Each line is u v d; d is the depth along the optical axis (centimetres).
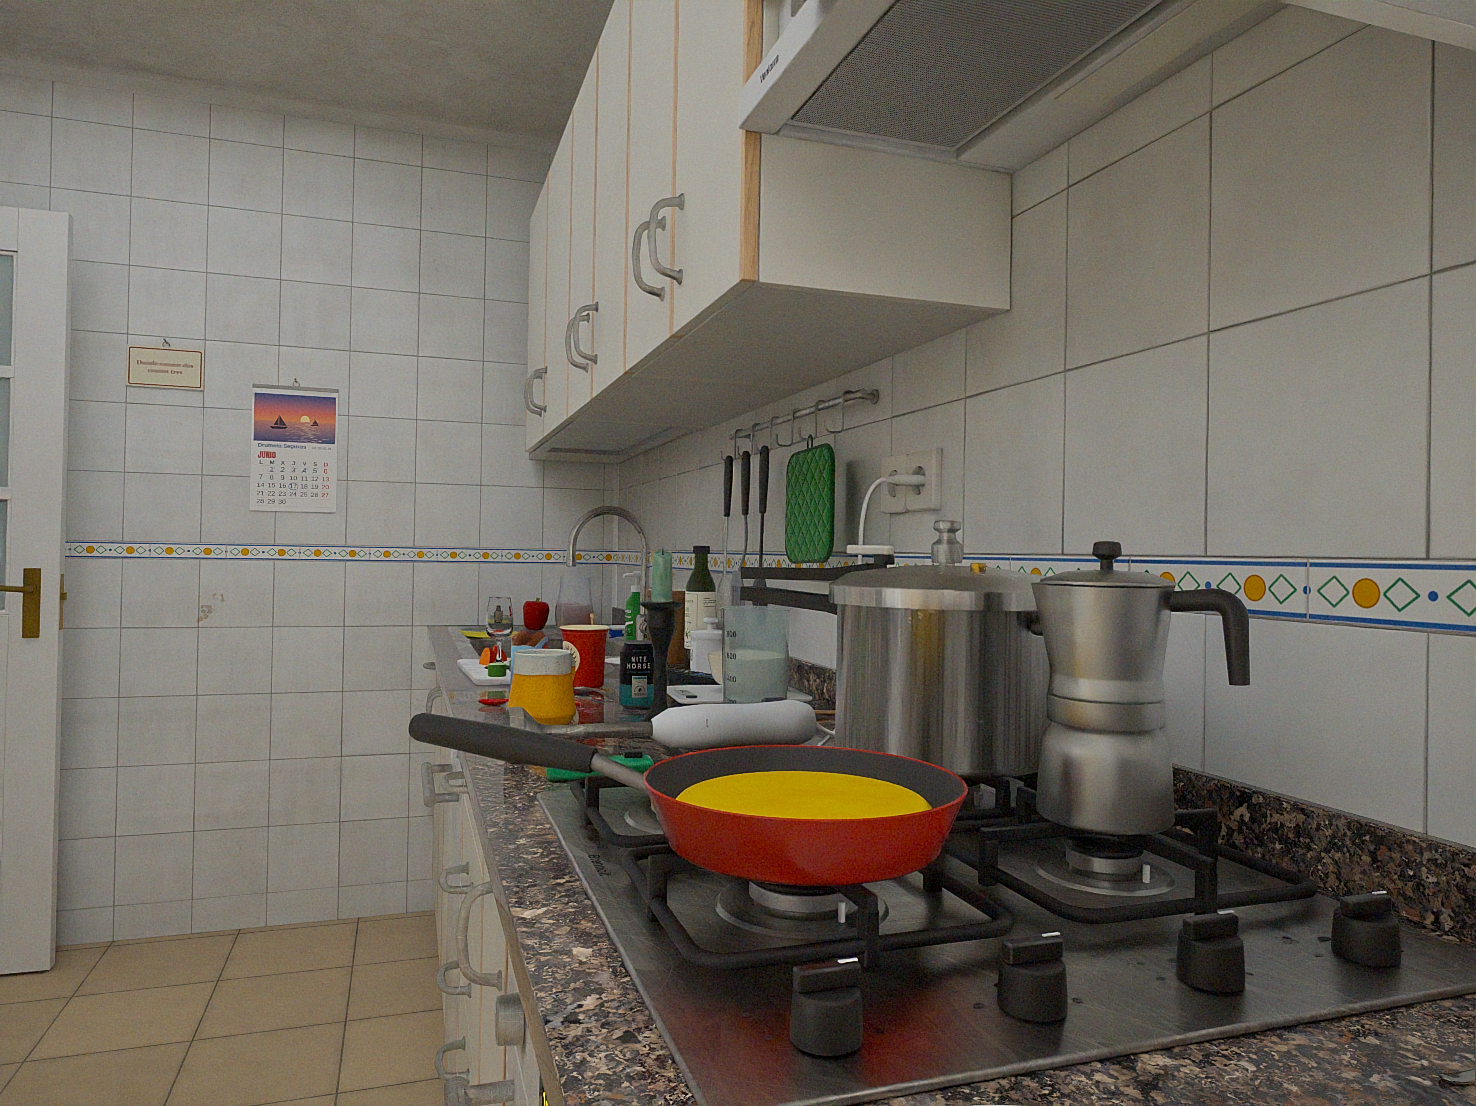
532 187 320.8
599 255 185.6
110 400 282.3
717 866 59.8
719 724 119.9
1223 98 86.3
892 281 111.1
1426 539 68.4
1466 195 66.2
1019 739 87.9
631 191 159.7
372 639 304.5
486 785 102.1
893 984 55.0
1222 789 83.3
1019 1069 46.6
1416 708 68.8
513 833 85.0
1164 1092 45.4
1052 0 80.6
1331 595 75.1
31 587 257.3
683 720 118.9
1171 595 72.5
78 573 279.5
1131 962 58.6
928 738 87.4
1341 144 75.2
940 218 113.1
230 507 292.0
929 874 70.0
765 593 113.7
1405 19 52.8
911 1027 50.0
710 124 118.0
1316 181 77.3
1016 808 85.1
